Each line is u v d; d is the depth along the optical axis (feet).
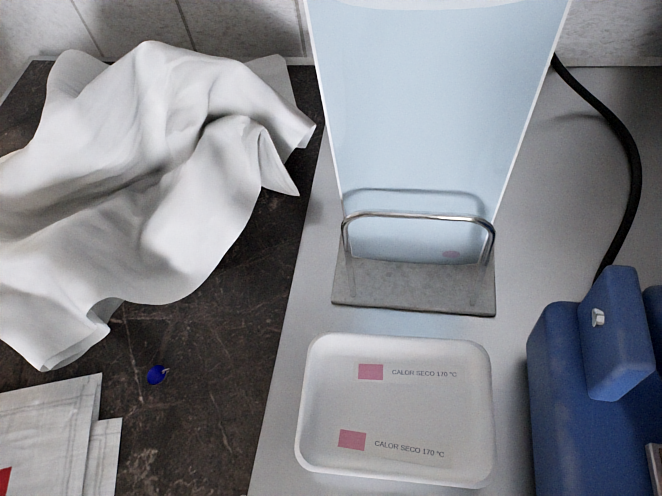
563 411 0.709
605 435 0.683
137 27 1.465
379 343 0.953
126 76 1.080
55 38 1.575
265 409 0.945
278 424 0.928
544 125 1.256
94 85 1.040
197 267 1.112
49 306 1.041
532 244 1.078
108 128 1.078
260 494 0.868
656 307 0.641
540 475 0.763
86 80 1.205
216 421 0.940
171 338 1.041
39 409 0.975
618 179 1.146
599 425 0.690
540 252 1.066
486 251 0.835
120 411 0.969
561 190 1.146
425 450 0.865
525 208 1.129
